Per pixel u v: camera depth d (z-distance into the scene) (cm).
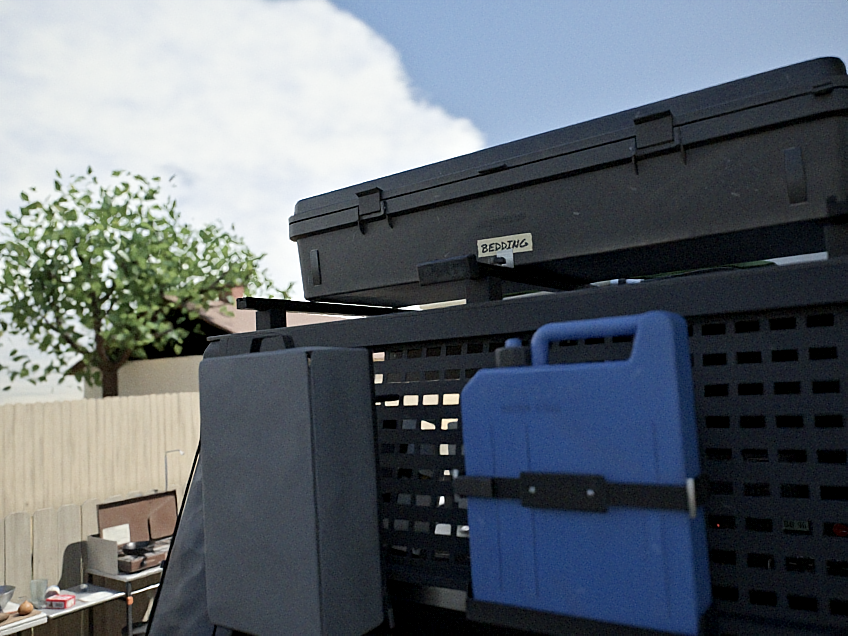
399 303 212.7
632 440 91.8
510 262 151.1
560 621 96.1
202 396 127.6
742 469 100.6
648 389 90.9
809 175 117.5
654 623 89.2
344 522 113.6
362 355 122.3
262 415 117.6
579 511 95.8
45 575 399.4
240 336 176.0
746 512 98.8
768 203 121.3
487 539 104.0
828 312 99.5
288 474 113.2
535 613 98.4
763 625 91.5
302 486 111.4
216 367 125.4
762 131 121.2
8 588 367.2
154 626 143.4
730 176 124.8
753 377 103.1
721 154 125.6
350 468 116.0
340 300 195.6
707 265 166.4
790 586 93.3
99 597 379.4
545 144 146.2
